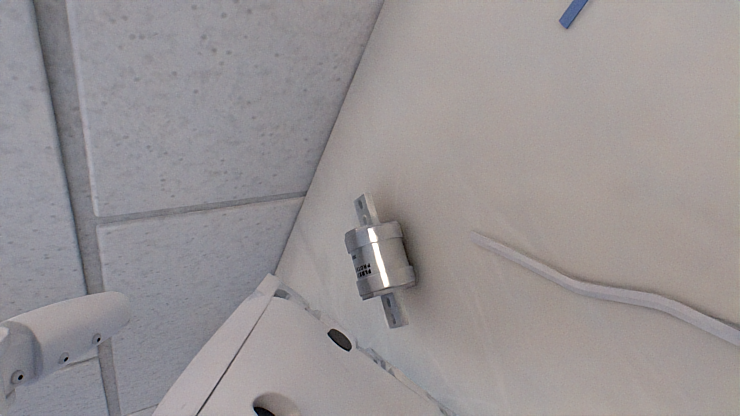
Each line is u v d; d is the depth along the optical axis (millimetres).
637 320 140
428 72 204
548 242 163
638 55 129
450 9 187
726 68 112
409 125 220
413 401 90
